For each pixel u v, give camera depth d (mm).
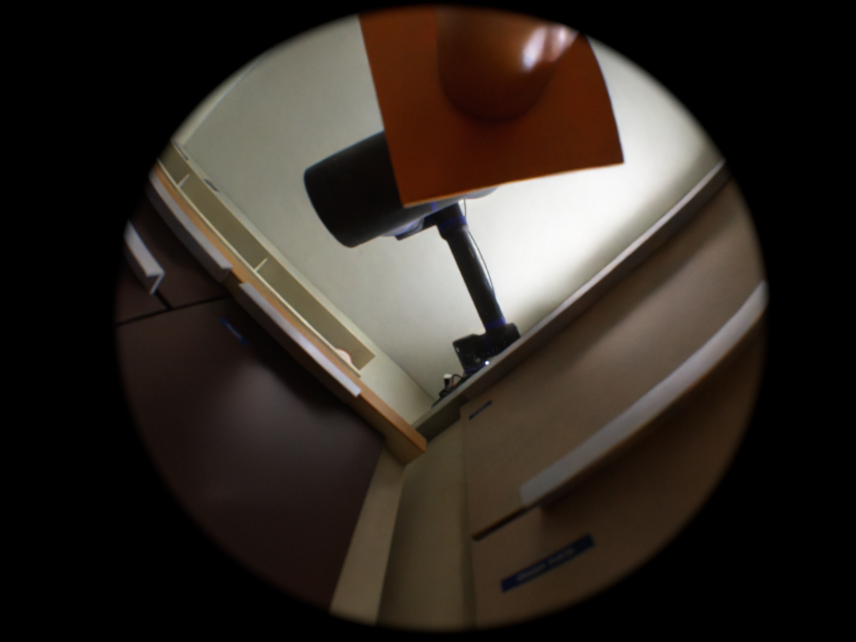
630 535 165
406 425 447
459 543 290
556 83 256
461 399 522
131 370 195
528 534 224
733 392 184
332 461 312
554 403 343
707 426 183
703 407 197
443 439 511
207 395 247
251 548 178
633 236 1960
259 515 205
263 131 1841
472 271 1019
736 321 192
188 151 1864
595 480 222
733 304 242
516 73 187
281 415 303
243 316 367
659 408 194
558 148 271
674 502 160
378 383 1777
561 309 457
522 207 1938
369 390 439
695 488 156
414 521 374
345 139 1856
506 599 183
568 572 173
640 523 167
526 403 384
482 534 262
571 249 1994
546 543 205
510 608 174
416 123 269
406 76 258
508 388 451
